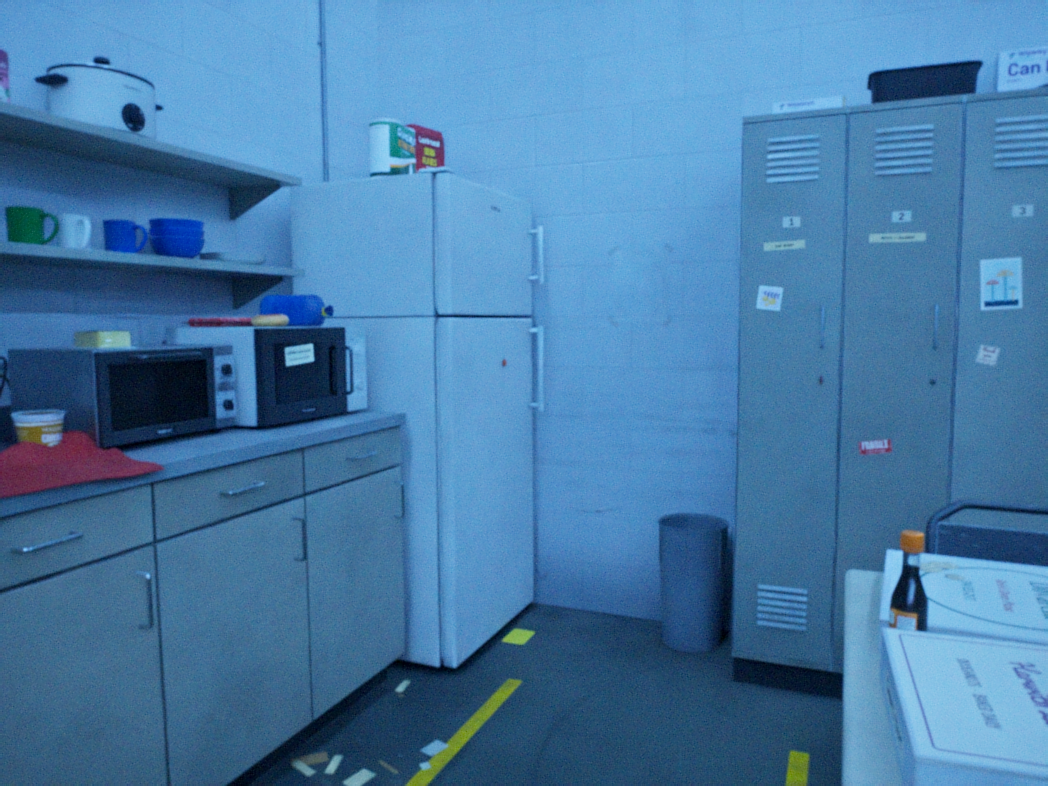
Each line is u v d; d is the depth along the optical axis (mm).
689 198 2899
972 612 1068
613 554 3136
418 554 2591
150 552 1598
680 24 2857
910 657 882
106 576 1503
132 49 2217
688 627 2773
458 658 2588
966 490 2214
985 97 2115
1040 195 2083
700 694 2470
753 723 2287
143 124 1991
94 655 1482
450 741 2200
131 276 2241
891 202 2227
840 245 2290
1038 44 2431
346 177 3185
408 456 2573
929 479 2249
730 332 2882
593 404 3115
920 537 964
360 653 2316
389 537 2447
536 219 3143
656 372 3004
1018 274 2119
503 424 2873
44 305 1998
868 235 2258
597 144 3018
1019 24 2446
